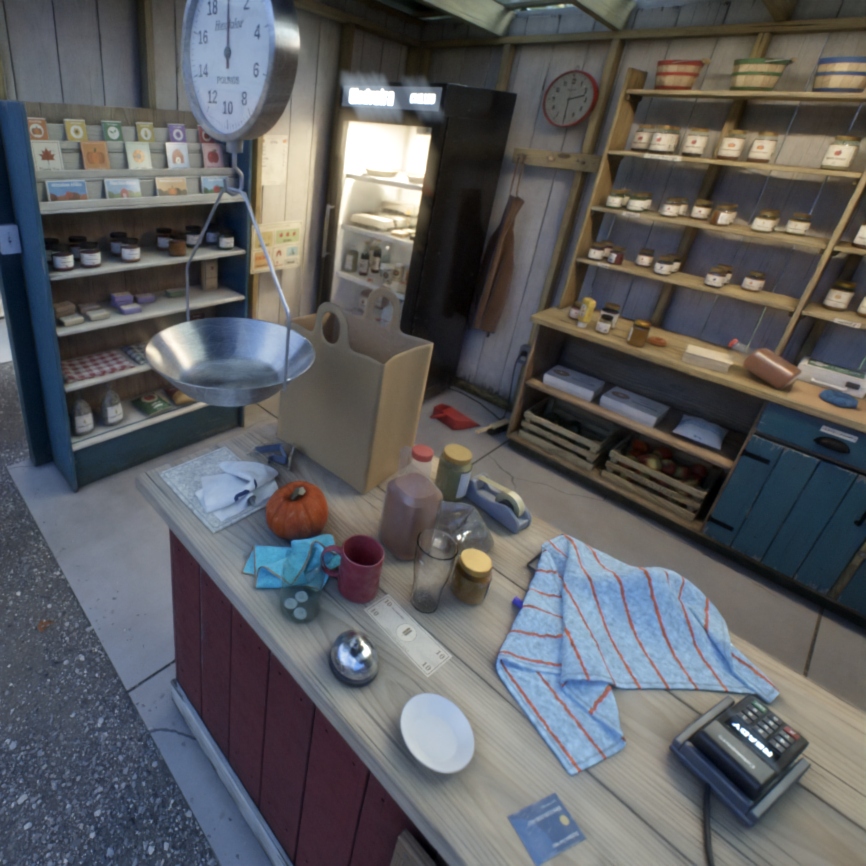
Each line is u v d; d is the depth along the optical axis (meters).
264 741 1.230
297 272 3.535
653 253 2.772
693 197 2.589
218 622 1.279
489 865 0.659
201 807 1.441
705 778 0.750
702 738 0.760
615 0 2.470
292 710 1.081
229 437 3.059
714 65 2.420
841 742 0.824
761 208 2.409
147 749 1.567
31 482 2.595
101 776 1.497
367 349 1.427
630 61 2.658
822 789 0.762
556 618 0.979
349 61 3.087
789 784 0.734
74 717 1.634
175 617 1.526
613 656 0.928
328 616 0.969
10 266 2.279
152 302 2.617
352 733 0.791
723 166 2.477
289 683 1.064
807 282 2.349
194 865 1.335
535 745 0.790
